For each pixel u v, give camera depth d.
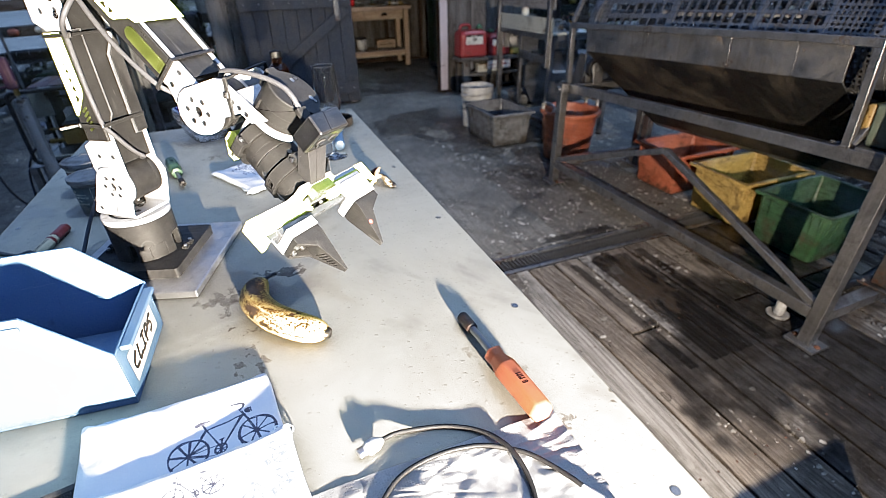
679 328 1.860
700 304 1.991
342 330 0.582
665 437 1.423
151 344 0.547
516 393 0.459
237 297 0.645
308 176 0.518
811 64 1.601
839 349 1.732
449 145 3.904
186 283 0.656
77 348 0.433
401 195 0.934
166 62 0.494
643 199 2.922
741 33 1.785
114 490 0.386
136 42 0.491
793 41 1.640
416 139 4.064
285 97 0.485
